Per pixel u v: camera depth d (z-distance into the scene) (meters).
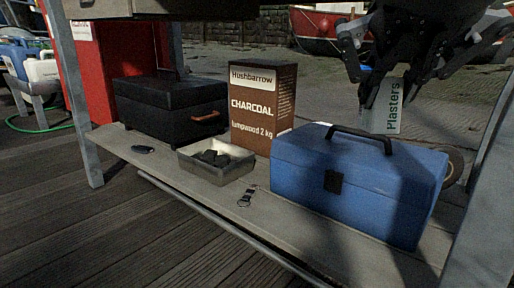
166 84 1.011
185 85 0.999
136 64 1.472
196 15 0.836
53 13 0.986
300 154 0.652
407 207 0.526
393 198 0.539
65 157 1.562
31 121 2.151
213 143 0.963
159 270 0.846
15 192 1.230
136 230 1.010
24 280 0.810
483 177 0.313
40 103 1.896
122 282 0.803
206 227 1.026
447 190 0.769
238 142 1.018
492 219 0.320
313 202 0.669
